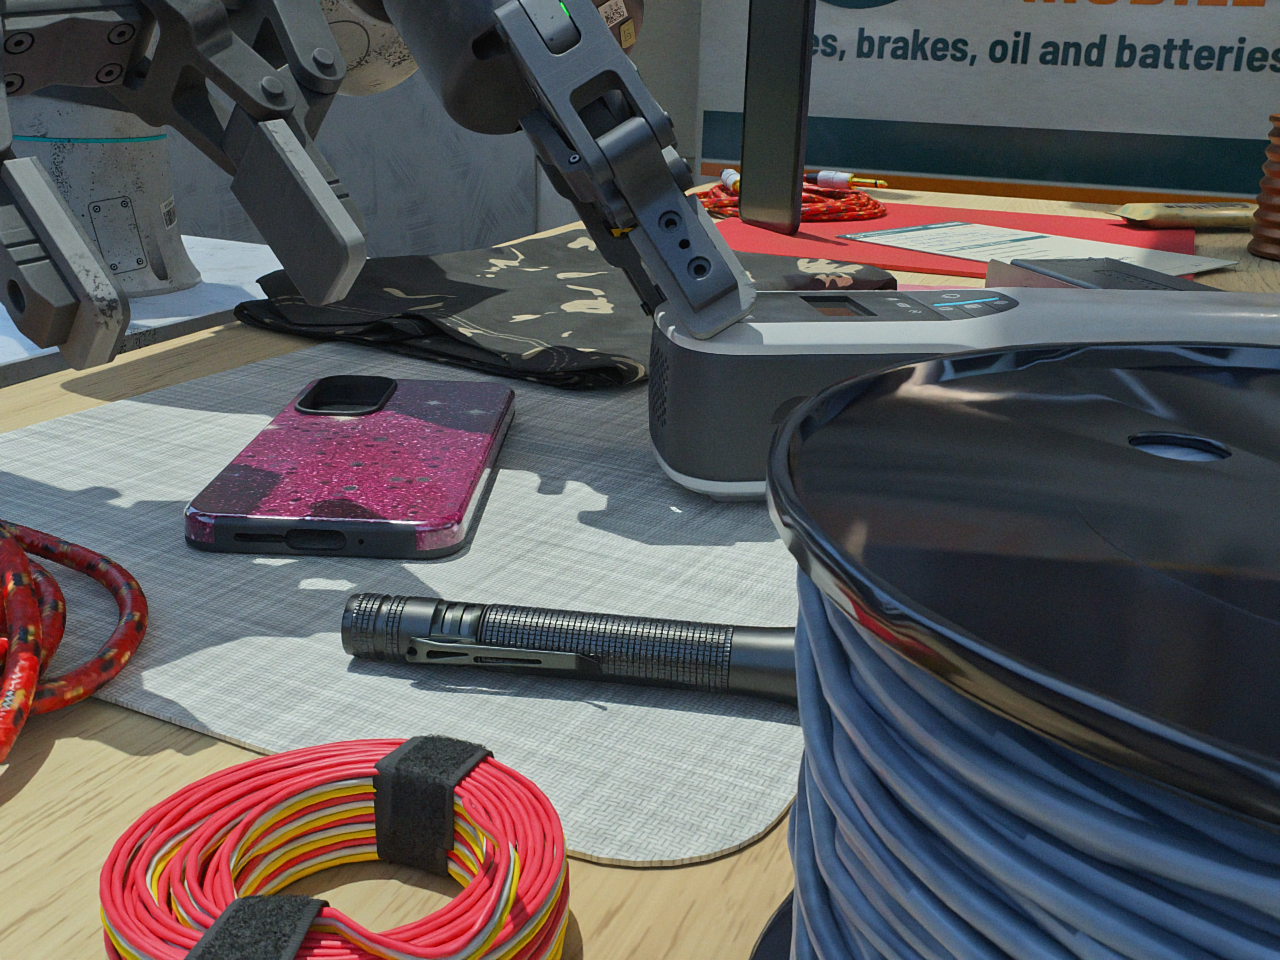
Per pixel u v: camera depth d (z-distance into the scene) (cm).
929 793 12.7
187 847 20.6
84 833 24.0
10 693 25.7
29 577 28.6
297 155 30.0
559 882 20.4
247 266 123.0
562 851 20.7
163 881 20.3
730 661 28.1
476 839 21.9
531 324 60.2
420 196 157.4
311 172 29.9
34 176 26.1
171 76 30.7
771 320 39.0
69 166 105.0
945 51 148.0
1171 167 143.2
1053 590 13.5
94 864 23.1
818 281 65.1
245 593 33.5
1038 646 12.2
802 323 38.8
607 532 38.3
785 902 21.7
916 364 20.8
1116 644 12.3
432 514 36.1
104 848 23.6
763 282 62.0
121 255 107.9
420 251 159.6
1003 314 40.3
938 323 39.4
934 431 18.6
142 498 39.7
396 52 62.6
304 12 32.3
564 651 28.7
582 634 28.7
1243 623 12.9
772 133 92.9
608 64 36.5
